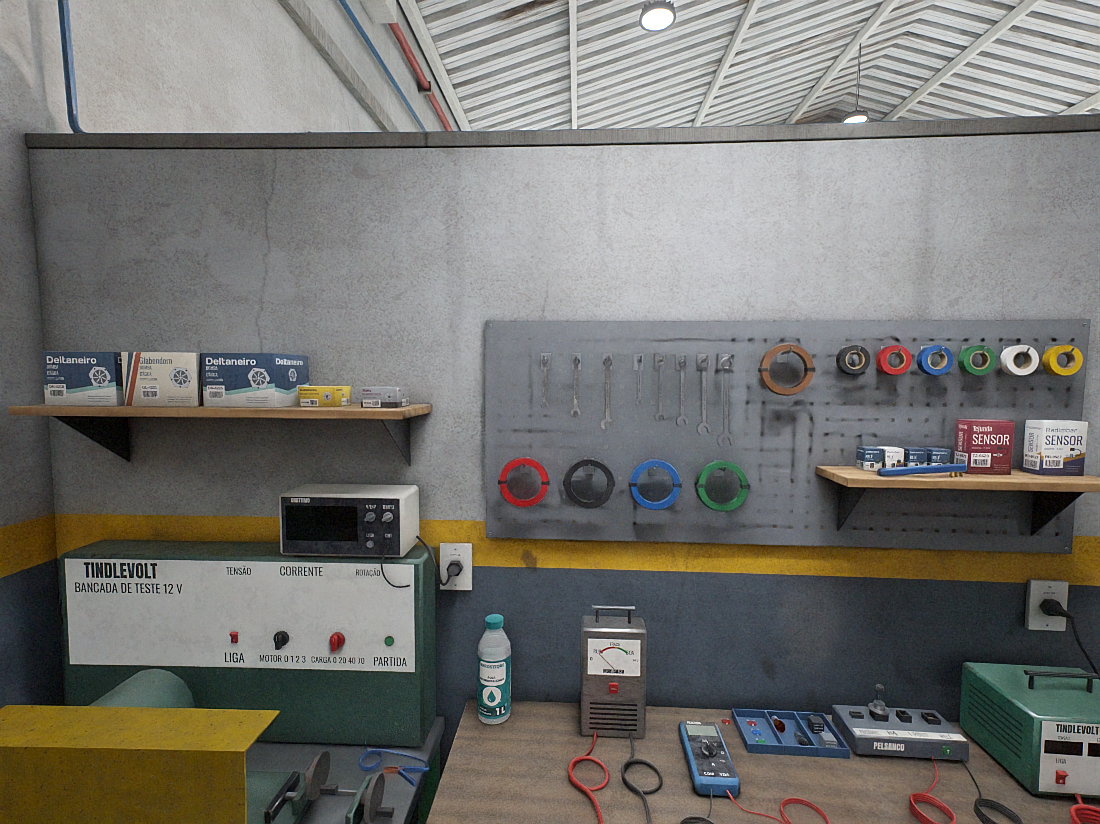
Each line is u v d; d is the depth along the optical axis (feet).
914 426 4.065
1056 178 3.931
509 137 4.097
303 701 4.091
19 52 4.271
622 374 4.151
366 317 4.273
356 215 4.216
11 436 4.204
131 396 3.804
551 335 4.157
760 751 3.829
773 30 19.684
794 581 4.252
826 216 4.031
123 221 4.318
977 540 4.105
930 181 3.976
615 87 20.172
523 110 19.854
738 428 4.135
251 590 4.044
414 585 3.976
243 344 4.343
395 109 12.648
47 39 4.488
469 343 4.245
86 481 4.501
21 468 4.279
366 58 10.947
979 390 4.069
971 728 3.996
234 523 4.462
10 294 4.190
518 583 4.373
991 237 3.983
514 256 4.175
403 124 13.218
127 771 2.950
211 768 2.923
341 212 4.221
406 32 13.430
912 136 3.955
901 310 4.054
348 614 4.018
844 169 4.000
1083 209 3.938
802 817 3.298
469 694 4.467
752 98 24.860
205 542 4.372
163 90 5.679
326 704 4.083
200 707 4.137
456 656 4.448
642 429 4.175
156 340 4.378
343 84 9.895
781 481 4.149
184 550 4.180
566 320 4.191
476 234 4.178
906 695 4.273
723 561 4.270
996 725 3.765
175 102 5.841
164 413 3.664
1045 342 3.972
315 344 4.312
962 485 3.598
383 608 4.001
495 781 3.549
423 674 4.047
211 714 3.215
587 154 4.088
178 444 4.435
